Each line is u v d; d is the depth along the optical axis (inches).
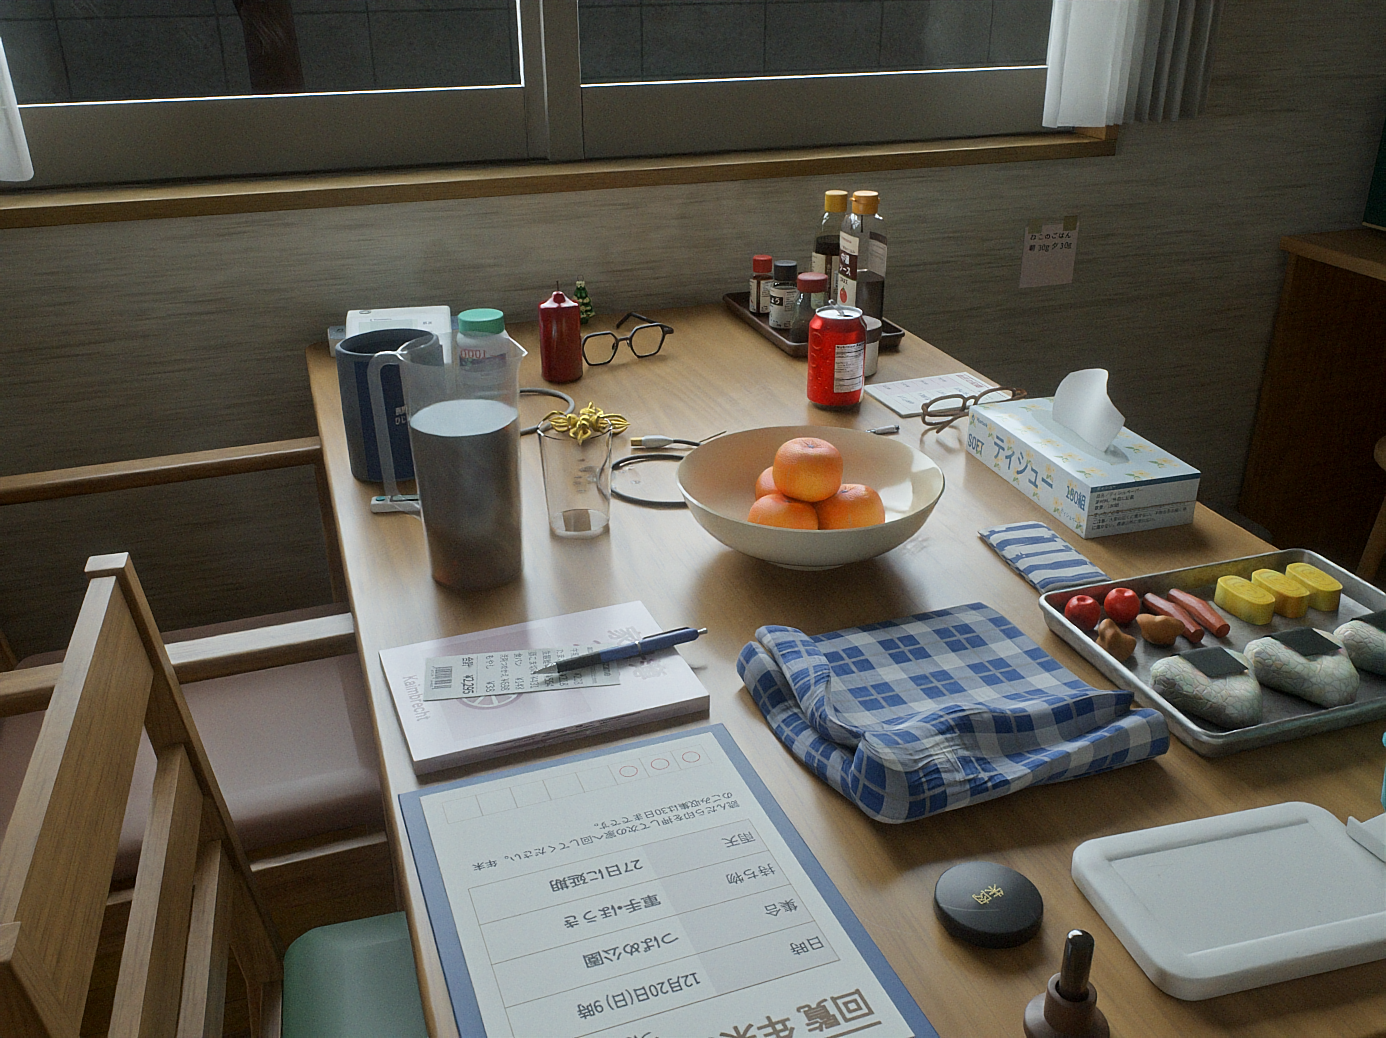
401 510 47.18
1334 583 39.76
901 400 57.64
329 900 67.58
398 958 40.55
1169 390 88.20
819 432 47.32
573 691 35.15
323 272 66.46
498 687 35.29
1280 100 81.37
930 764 30.60
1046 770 30.76
